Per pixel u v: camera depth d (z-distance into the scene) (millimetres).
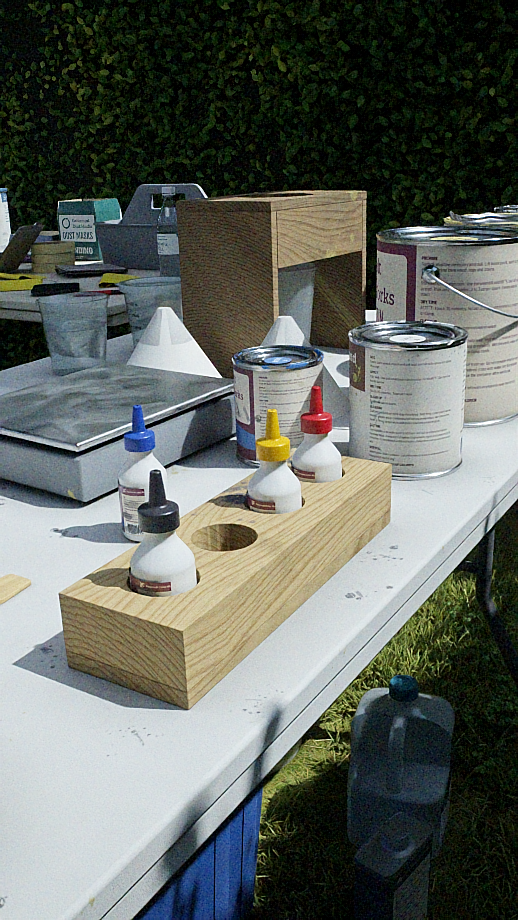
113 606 474
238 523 575
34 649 528
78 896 347
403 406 751
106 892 357
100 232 2279
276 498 587
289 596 550
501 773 1395
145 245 2206
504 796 1394
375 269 2573
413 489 753
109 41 2809
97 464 739
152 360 1037
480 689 1675
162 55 2773
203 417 851
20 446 762
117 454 758
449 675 1730
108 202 2468
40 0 2975
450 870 1251
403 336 793
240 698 474
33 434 750
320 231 1120
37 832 382
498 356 891
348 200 1163
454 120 2266
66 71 3005
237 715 459
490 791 1388
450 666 1694
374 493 649
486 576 1425
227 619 486
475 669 1770
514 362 907
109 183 3023
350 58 2399
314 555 573
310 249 1109
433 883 1252
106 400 843
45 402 844
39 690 487
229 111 2676
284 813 1378
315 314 1294
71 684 491
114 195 3005
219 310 1116
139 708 468
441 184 2369
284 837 1337
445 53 2281
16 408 828
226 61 2653
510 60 2153
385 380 749
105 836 379
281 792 1448
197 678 467
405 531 672
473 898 1205
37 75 3084
